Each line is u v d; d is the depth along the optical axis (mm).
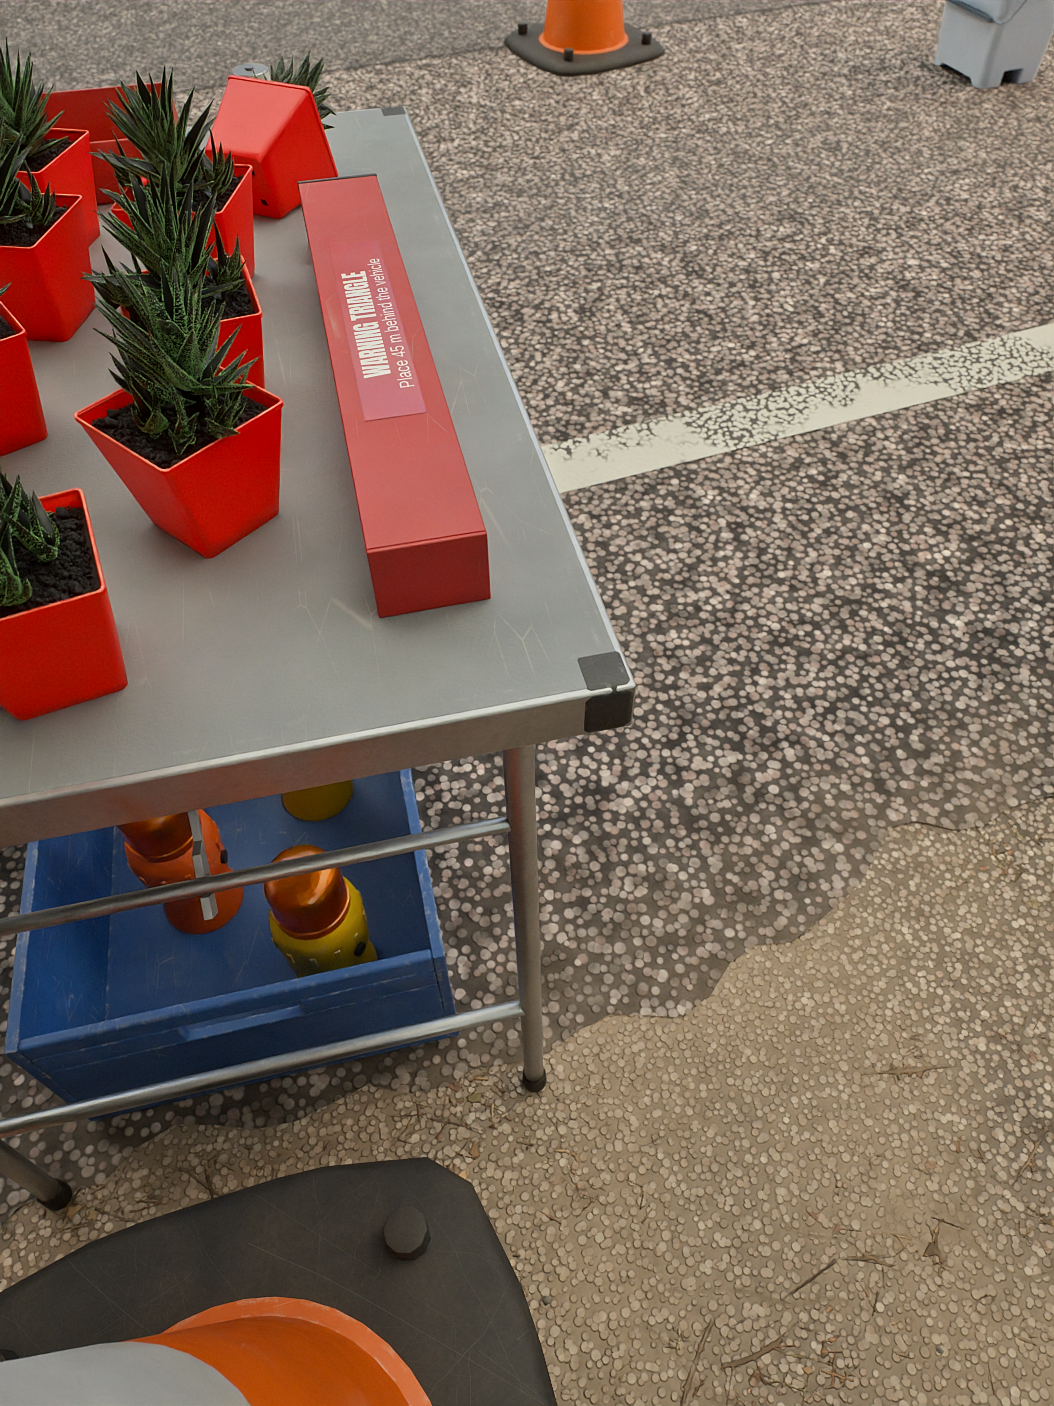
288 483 585
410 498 502
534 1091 1028
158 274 557
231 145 769
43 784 446
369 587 527
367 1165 753
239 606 519
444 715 470
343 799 1243
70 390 651
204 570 537
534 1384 657
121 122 634
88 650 447
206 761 454
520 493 577
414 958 898
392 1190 731
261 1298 687
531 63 3007
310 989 887
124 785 448
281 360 673
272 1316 669
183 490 491
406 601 507
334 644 500
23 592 409
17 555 443
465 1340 670
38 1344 671
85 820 461
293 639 503
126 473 518
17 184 634
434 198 834
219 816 1242
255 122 771
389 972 899
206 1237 712
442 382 653
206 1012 874
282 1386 482
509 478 587
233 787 468
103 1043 873
